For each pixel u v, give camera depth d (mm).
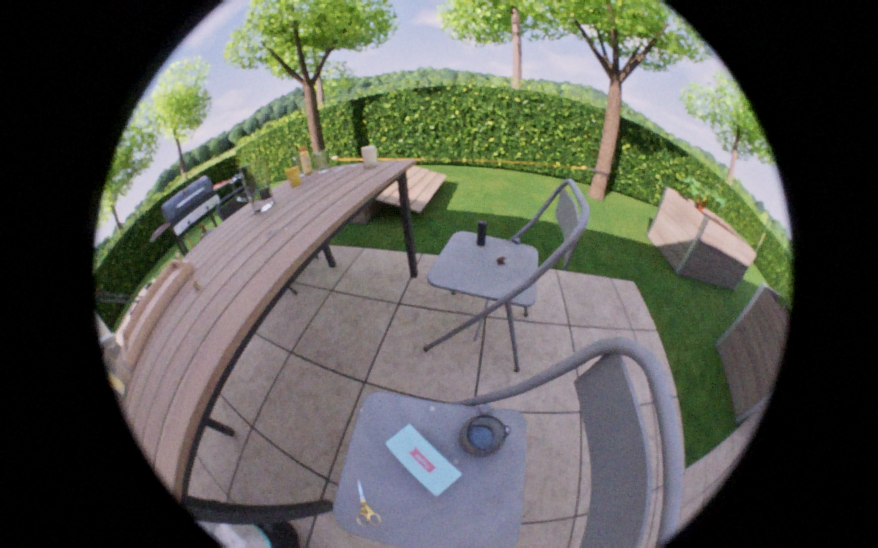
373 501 240
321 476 507
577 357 245
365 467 298
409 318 1160
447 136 3301
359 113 3223
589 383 240
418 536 184
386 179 704
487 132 3164
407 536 183
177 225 814
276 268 336
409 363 955
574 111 2477
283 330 1060
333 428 686
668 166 2253
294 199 650
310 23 1166
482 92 2688
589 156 2918
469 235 932
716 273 1086
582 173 3172
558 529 307
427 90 2812
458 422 384
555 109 2568
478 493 261
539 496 453
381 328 1107
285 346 978
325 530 305
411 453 256
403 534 186
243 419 598
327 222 464
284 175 4401
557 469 529
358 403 790
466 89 2702
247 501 259
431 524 208
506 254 823
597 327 1043
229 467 355
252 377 793
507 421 378
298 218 504
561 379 842
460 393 840
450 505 243
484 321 1135
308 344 1006
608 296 1216
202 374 152
